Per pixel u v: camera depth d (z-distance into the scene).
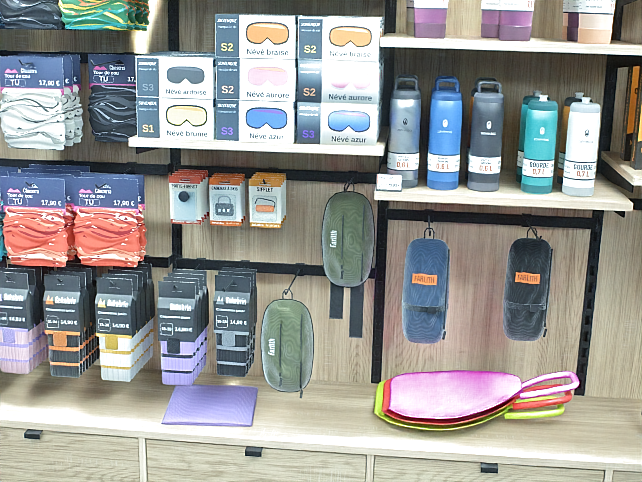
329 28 2.096
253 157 2.593
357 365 2.719
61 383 2.666
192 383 2.691
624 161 2.314
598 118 2.133
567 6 2.300
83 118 2.619
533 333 2.413
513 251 2.371
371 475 2.346
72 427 2.407
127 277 2.428
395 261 2.625
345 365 2.723
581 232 2.545
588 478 2.289
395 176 2.174
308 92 2.140
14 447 2.448
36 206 2.373
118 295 2.393
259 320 2.716
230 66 2.144
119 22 2.207
